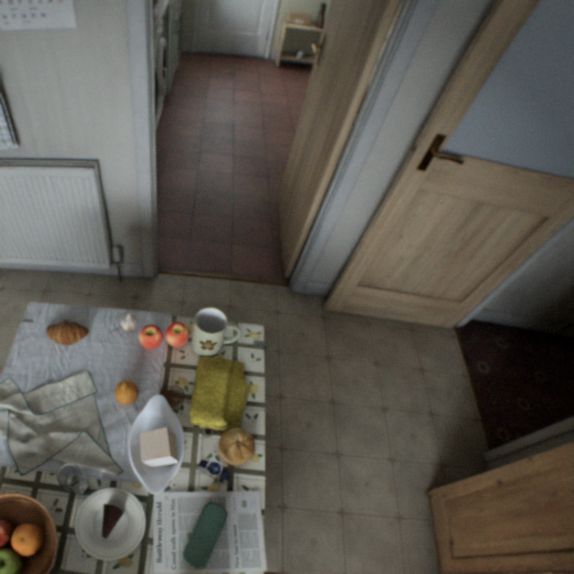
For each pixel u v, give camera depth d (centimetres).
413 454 172.4
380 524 157.8
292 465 170.1
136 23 105.3
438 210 141.0
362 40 116.5
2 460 93.3
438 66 103.4
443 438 176.1
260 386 103.3
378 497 163.2
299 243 196.1
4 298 214.5
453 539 139.4
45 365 105.9
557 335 208.2
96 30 109.0
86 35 110.6
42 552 82.7
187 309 210.5
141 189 166.0
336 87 143.4
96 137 145.8
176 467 90.0
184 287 218.1
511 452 154.7
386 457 171.7
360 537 155.5
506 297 191.5
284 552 153.1
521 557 105.5
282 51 377.9
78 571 82.0
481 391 188.5
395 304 196.3
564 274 167.9
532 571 101.8
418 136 125.6
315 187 169.4
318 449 173.6
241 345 109.7
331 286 208.4
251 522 86.4
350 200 157.4
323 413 182.0
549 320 200.4
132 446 92.3
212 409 96.0
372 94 117.6
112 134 144.0
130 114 135.6
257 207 253.7
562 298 182.7
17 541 77.7
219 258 229.4
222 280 220.9
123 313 114.4
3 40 112.9
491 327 209.2
